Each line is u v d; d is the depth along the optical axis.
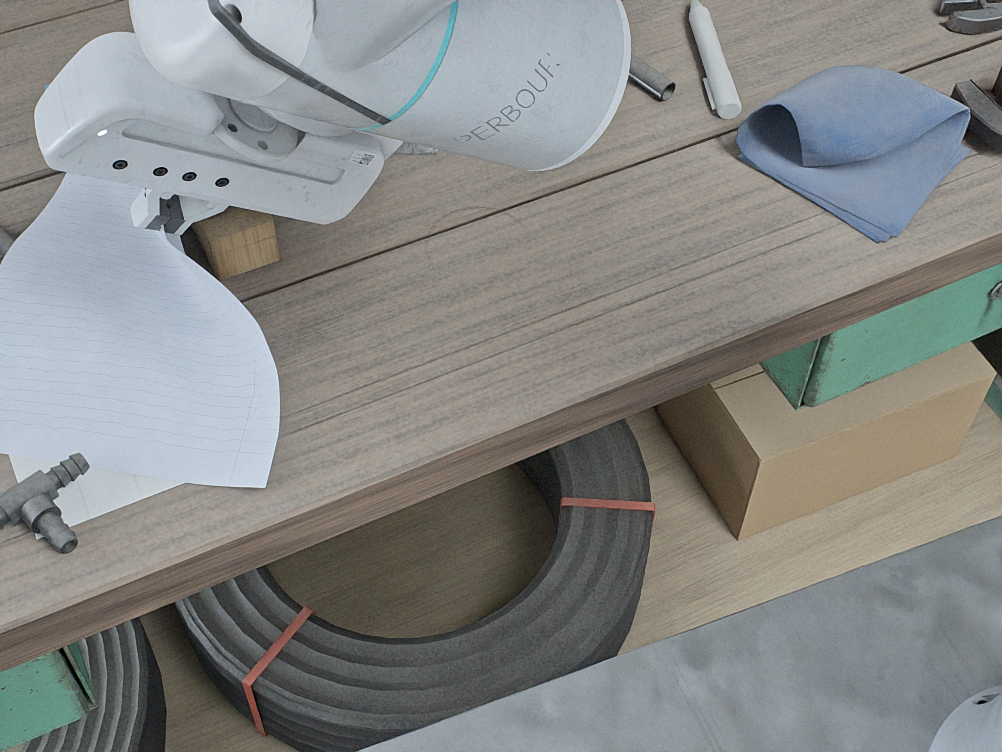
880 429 1.518
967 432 1.689
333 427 0.834
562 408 0.849
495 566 1.562
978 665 0.843
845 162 0.959
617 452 1.520
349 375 0.859
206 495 0.802
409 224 0.942
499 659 1.363
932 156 0.968
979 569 0.885
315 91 0.523
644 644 1.504
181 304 0.890
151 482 0.807
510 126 0.590
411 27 0.502
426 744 0.806
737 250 0.931
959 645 0.851
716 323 0.890
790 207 0.957
